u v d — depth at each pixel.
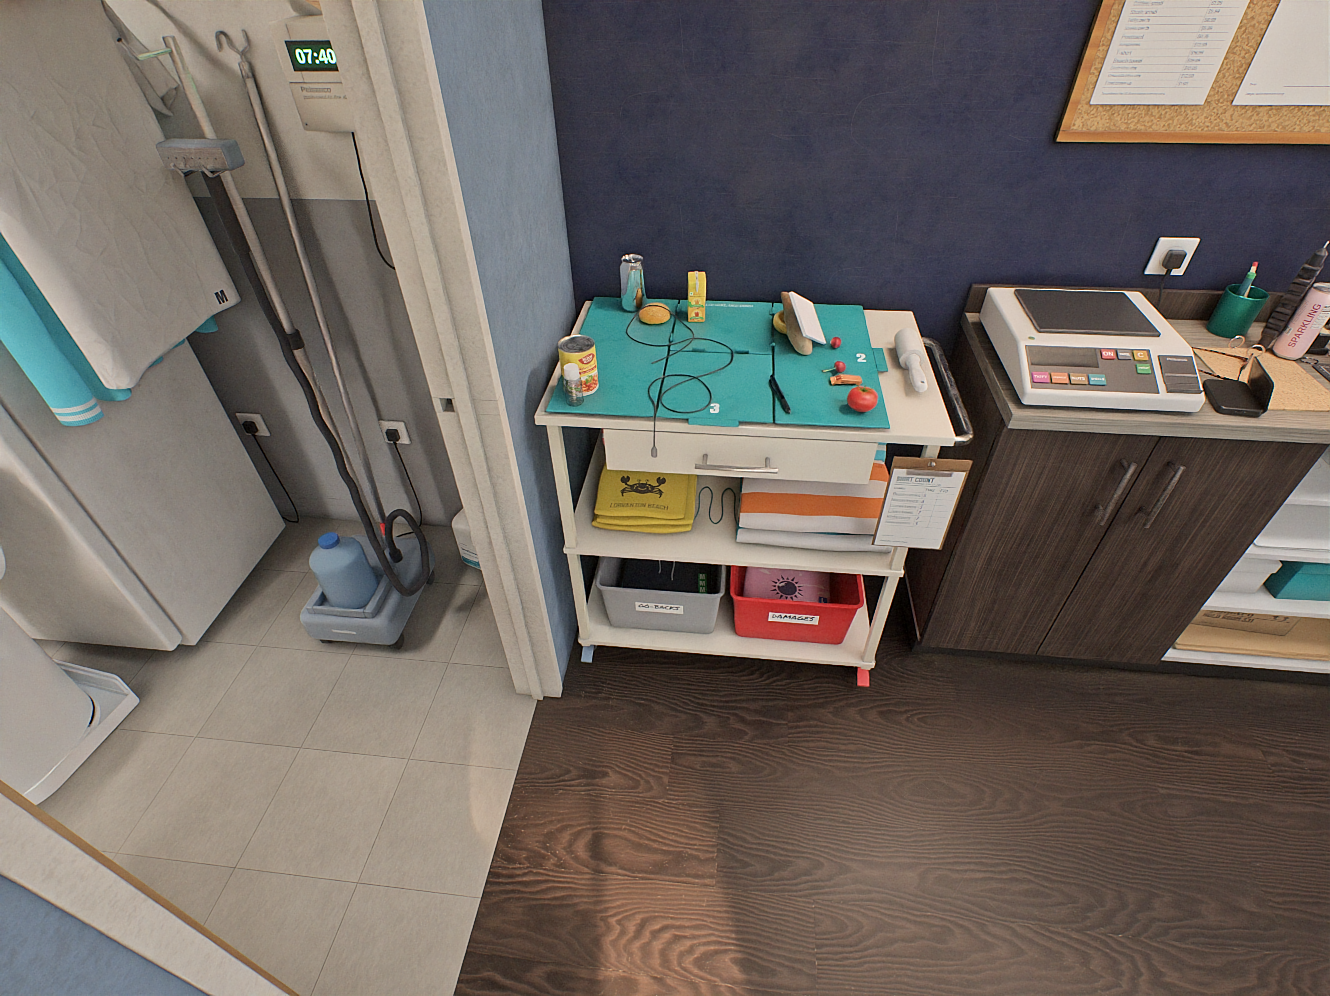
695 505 1.787
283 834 1.666
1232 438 1.355
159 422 1.882
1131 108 1.392
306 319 1.965
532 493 1.551
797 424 1.364
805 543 1.631
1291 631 1.878
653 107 1.502
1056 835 1.628
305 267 1.787
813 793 1.716
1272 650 1.833
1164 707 1.876
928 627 1.864
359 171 1.595
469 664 2.027
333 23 0.900
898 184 1.548
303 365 1.708
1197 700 1.890
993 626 1.831
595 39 1.431
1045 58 1.364
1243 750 1.778
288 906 1.546
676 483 1.760
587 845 1.632
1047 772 1.744
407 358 2.014
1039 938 1.469
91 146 1.359
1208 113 1.382
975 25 1.342
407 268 1.119
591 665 2.015
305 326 1.981
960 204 1.561
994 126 1.452
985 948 1.458
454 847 1.635
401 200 1.045
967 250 1.626
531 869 1.594
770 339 1.590
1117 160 1.467
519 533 1.506
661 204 1.638
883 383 1.472
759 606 1.797
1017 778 1.734
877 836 1.635
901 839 1.628
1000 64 1.379
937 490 1.409
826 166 1.541
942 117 1.452
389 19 0.889
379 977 1.440
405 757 1.810
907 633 2.080
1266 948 1.447
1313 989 1.392
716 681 1.966
